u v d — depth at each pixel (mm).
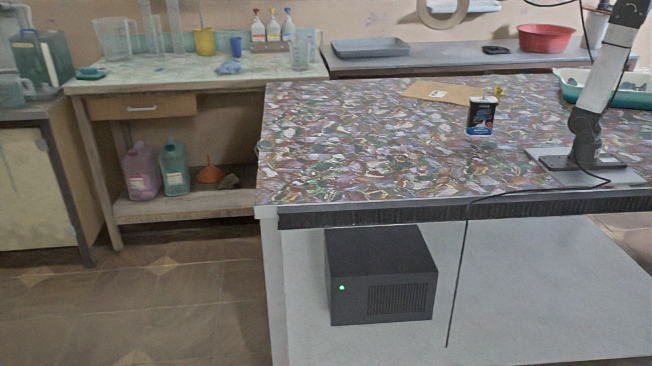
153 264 2227
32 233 2092
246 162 2762
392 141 1319
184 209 2268
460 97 1638
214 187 2460
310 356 1449
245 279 2125
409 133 1369
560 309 1617
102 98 1968
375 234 1658
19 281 2128
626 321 1564
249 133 2676
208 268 2196
